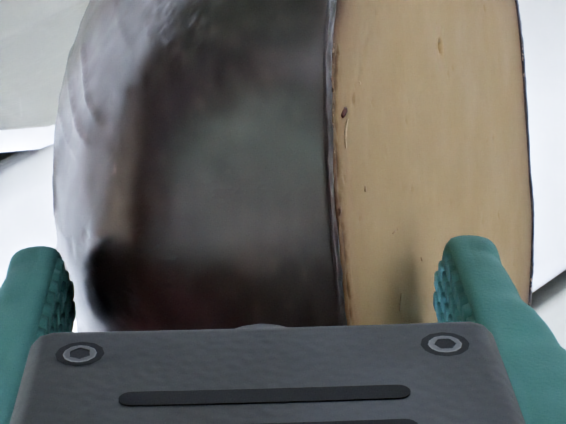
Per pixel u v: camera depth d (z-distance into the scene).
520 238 0.261
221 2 0.165
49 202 0.316
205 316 0.168
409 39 0.190
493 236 0.238
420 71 0.195
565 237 0.391
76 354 0.084
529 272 0.269
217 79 0.163
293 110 0.158
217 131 0.163
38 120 0.319
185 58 0.166
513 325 0.157
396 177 0.182
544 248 0.388
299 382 0.081
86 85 0.183
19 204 0.312
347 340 0.086
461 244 0.179
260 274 0.164
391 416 0.077
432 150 0.200
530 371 0.147
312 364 0.083
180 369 0.082
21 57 0.417
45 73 0.376
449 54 0.211
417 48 0.193
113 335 0.087
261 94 0.160
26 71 0.391
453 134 0.212
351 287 0.164
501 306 0.161
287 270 0.162
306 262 0.160
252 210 0.162
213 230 0.165
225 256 0.165
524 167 0.266
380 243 0.175
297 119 0.158
